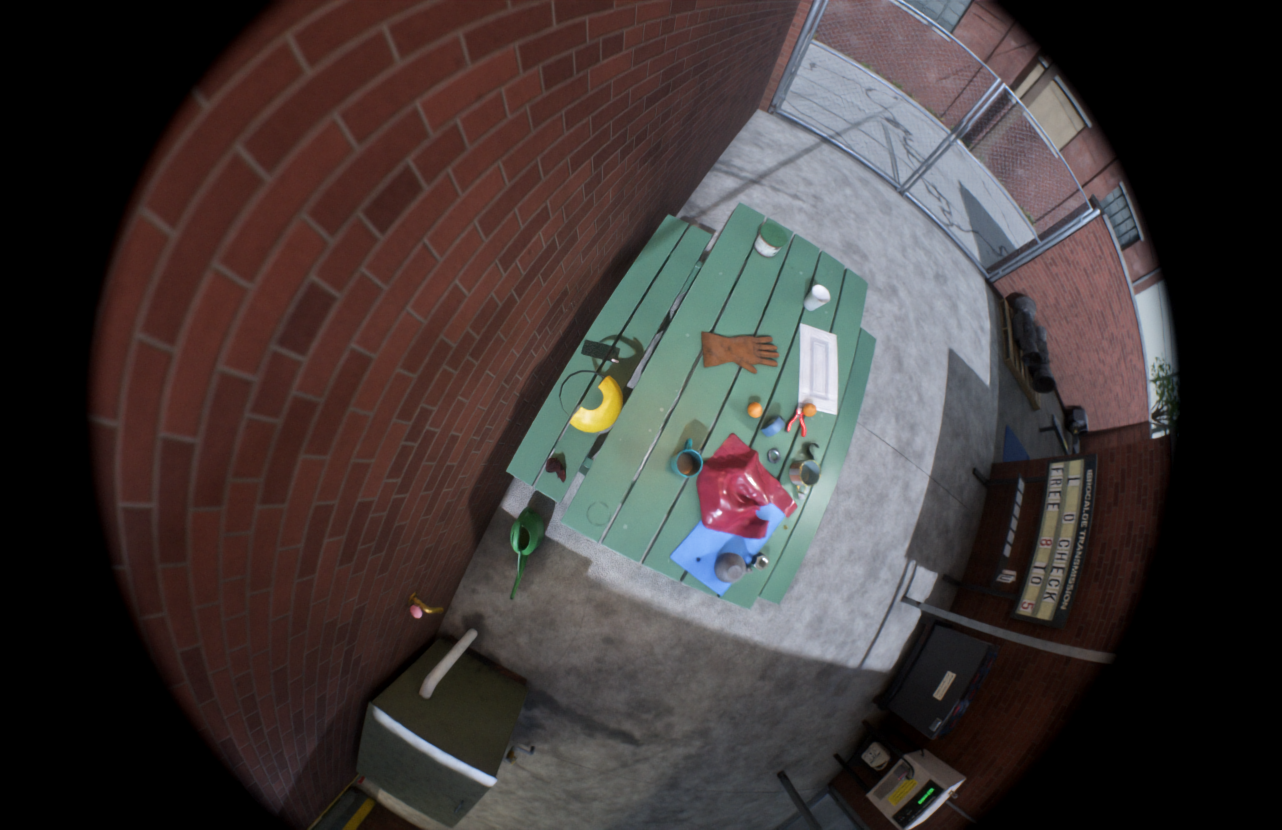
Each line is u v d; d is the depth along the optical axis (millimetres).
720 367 1075
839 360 1112
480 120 344
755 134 2307
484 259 592
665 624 1562
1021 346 1900
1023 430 1983
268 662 231
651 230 1668
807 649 1550
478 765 668
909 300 2065
